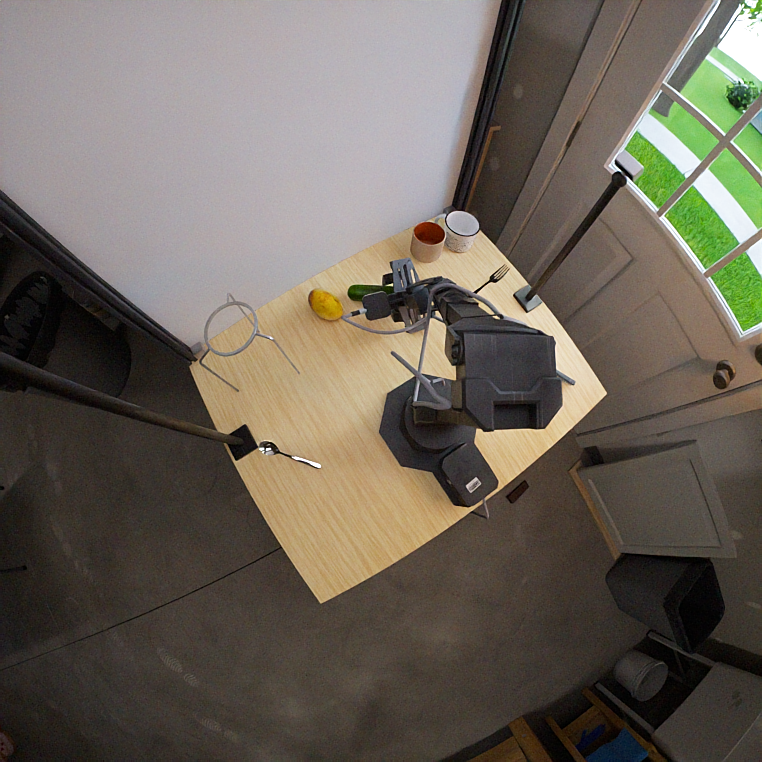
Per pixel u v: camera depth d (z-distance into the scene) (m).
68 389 0.223
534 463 1.397
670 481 0.855
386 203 0.690
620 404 1.038
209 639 1.196
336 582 0.625
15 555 1.232
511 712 1.062
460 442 0.685
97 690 1.034
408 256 0.809
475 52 0.368
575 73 0.456
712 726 0.397
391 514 0.661
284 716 1.086
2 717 0.802
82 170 0.249
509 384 0.267
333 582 0.625
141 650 1.150
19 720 0.831
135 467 1.407
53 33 0.100
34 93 0.133
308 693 1.131
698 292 0.542
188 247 0.487
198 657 1.164
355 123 0.442
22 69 0.106
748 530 0.553
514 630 1.198
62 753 0.808
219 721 1.055
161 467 1.409
